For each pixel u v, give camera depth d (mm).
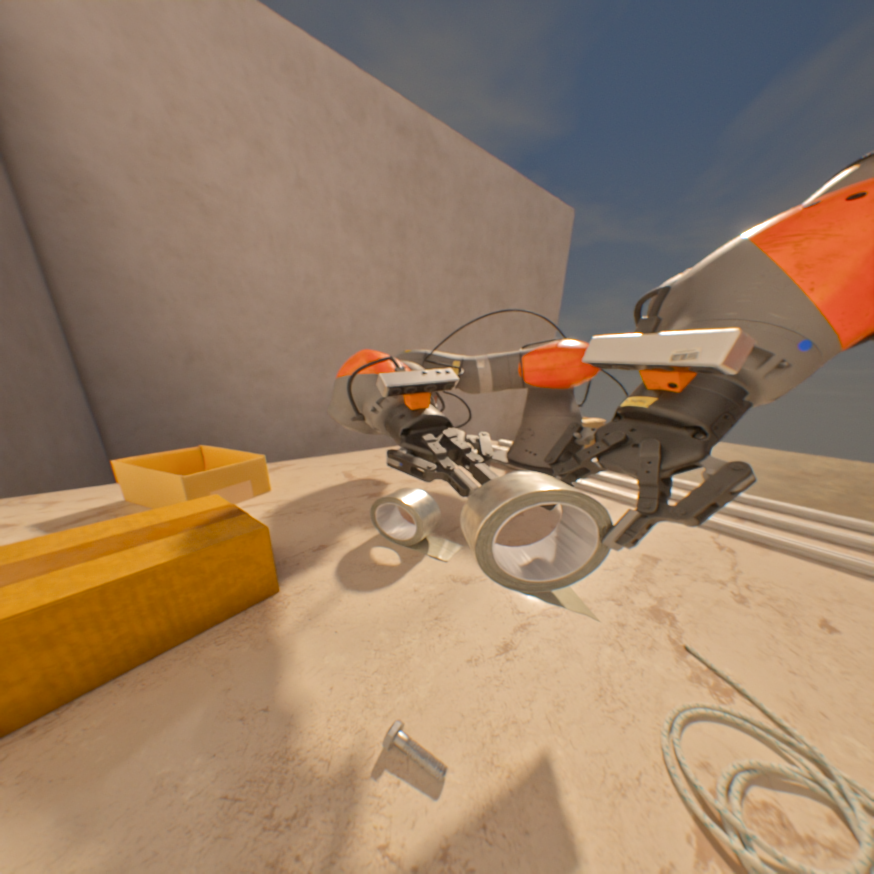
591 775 202
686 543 500
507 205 3007
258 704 240
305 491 676
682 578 410
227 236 1855
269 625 315
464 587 380
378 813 182
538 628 321
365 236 2317
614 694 255
